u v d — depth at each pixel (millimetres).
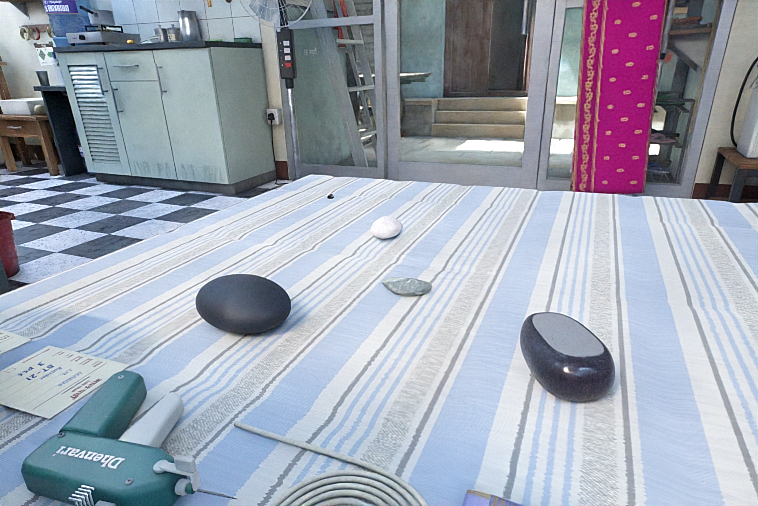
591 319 499
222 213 907
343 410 380
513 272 617
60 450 316
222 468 328
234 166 2884
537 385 400
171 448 351
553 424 358
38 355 466
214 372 434
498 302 542
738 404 375
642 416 364
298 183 1125
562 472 318
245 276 523
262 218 868
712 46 2129
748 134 1979
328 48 3007
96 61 2939
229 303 475
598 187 2237
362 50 3351
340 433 357
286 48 2596
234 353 458
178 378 430
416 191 1021
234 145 2862
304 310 535
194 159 2895
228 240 764
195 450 348
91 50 2903
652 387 398
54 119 3433
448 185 1061
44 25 3647
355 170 3026
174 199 2854
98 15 3028
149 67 2790
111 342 490
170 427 352
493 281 600
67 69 3058
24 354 471
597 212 843
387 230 730
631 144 2123
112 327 514
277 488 311
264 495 306
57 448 319
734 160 1951
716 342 454
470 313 521
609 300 536
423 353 448
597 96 2128
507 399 385
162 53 2719
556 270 616
